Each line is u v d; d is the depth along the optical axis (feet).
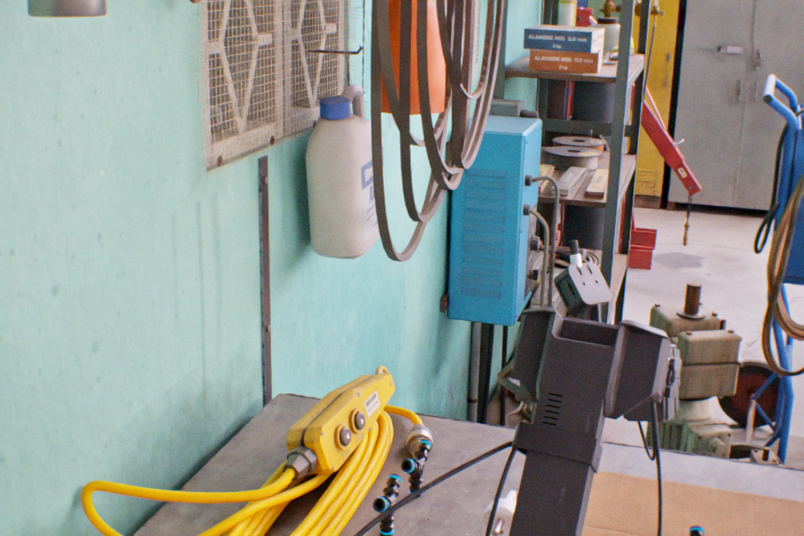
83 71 3.415
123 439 3.929
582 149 11.747
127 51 3.666
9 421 3.222
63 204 3.389
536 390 2.073
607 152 12.579
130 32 3.671
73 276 3.490
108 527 3.628
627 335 2.069
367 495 4.213
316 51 5.327
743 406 11.891
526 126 8.742
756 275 17.859
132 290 3.883
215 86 4.596
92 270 3.601
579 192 10.333
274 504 3.839
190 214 4.276
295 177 5.367
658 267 18.211
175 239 4.172
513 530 1.986
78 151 3.439
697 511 4.098
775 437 9.756
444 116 5.734
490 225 8.669
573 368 2.035
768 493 4.273
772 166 21.419
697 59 21.280
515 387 3.530
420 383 8.532
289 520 4.007
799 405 12.533
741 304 16.295
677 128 21.803
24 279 3.225
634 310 15.913
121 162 3.711
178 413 4.357
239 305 4.853
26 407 3.303
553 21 12.656
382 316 7.224
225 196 4.581
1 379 3.162
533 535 1.969
